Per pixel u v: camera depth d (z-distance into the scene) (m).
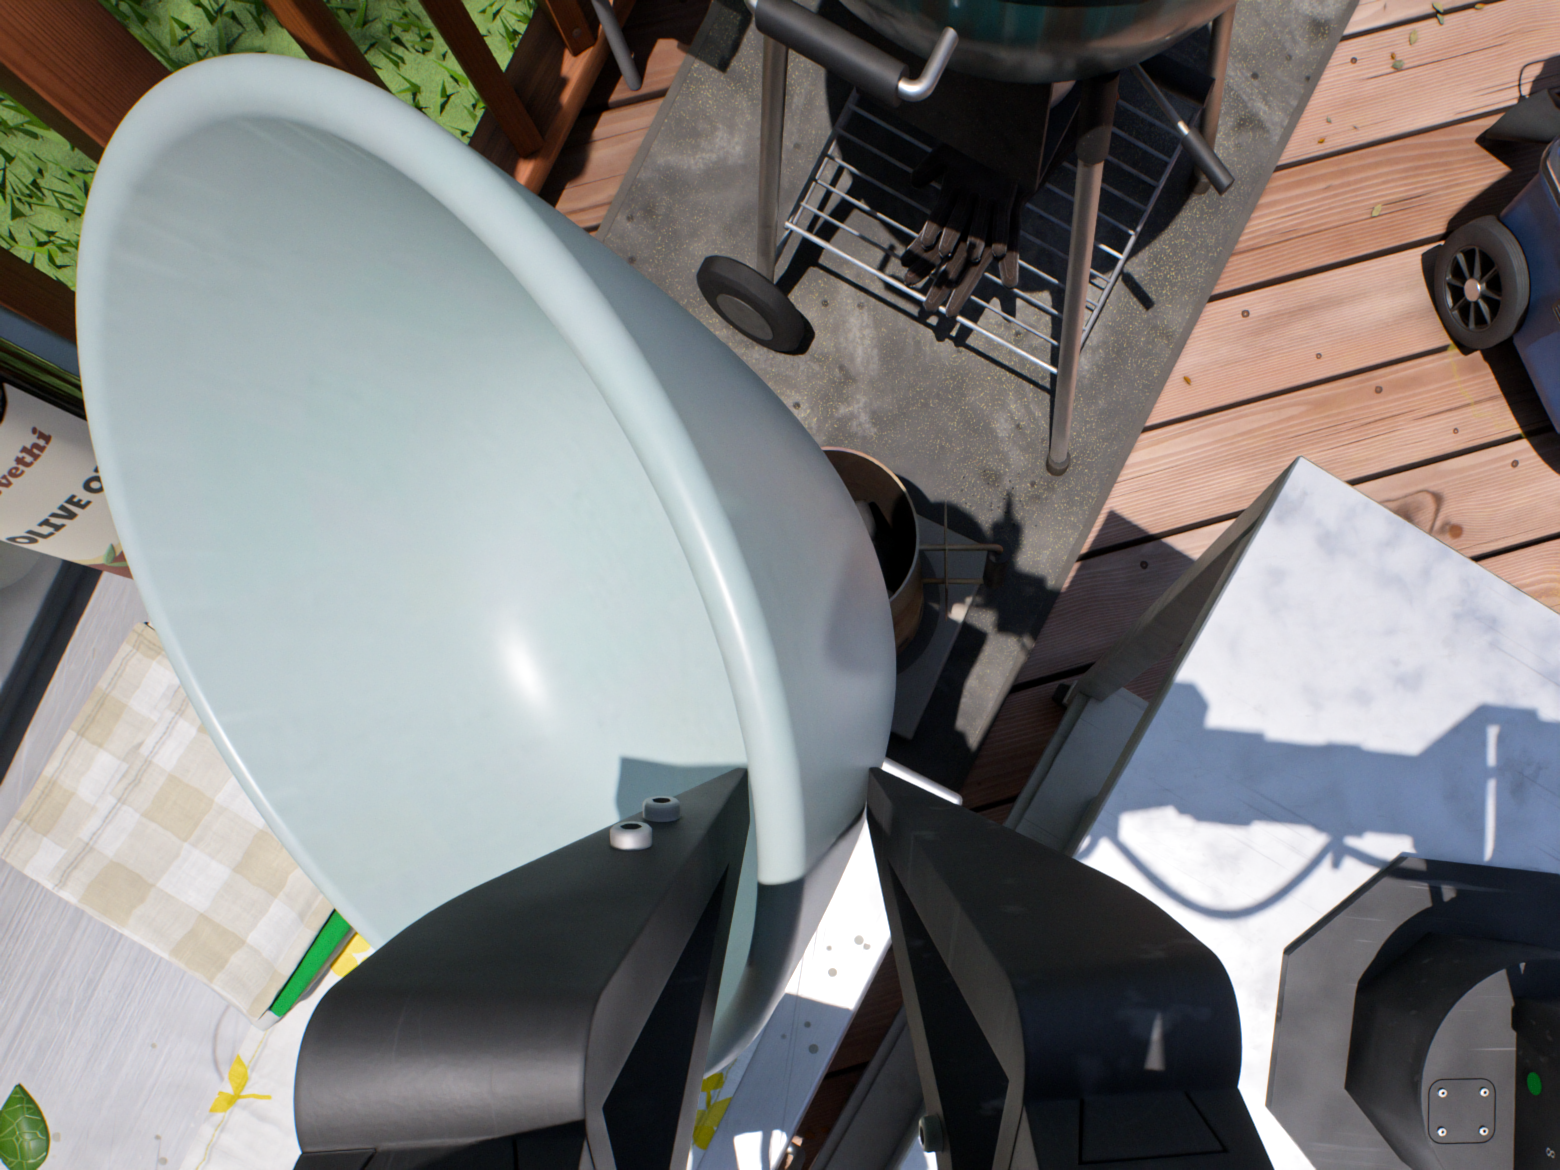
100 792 0.466
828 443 1.346
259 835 0.466
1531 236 1.204
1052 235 1.354
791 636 0.107
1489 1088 0.426
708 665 0.184
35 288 0.809
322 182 0.117
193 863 0.465
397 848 0.190
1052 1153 0.072
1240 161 1.366
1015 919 0.087
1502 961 0.433
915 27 0.680
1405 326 1.392
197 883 0.465
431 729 0.196
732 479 0.101
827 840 0.123
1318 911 0.503
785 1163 1.380
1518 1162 0.424
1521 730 0.506
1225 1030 0.078
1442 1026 0.424
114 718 0.466
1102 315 1.362
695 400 0.101
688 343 0.109
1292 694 0.498
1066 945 0.082
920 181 1.136
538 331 0.152
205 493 0.161
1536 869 0.509
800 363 1.340
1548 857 0.509
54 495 0.340
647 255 1.323
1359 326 1.389
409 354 0.156
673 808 0.111
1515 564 1.414
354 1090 0.065
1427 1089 0.424
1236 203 1.368
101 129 0.766
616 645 0.196
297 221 0.127
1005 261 1.160
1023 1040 0.074
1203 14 0.681
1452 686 0.503
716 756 0.193
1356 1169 0.499
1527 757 0.506
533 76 1.230
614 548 0.185
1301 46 1.366
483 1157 0.067
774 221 1.137
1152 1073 0.077
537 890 0.088
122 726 0.466
